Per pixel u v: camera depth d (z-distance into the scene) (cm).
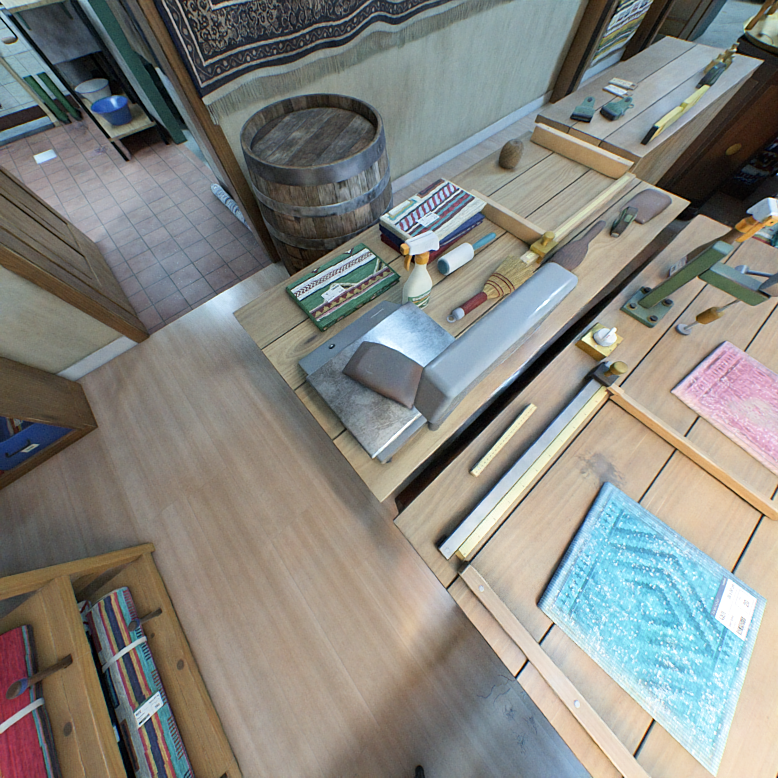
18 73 271.7
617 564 49.2
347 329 66.0
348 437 59.8
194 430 145.7
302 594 114.2
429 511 54.9
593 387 62.4
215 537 124.1
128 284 192.0
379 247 84.3
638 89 112.9
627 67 121.6
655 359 67.5
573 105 109.1
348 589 114.4
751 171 197.0
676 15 306.6
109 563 102.8
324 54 130.4
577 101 110.4
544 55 232.7
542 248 76.4
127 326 158.5
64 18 216.2
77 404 146.6
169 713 92.5
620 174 92.6
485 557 51.4
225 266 196.4
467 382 19.6
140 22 99.5
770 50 132.6
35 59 272.5
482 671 102.5
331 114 107.1
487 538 52.6
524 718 97.0
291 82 129.6
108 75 306.9
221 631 110.0
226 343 168.4
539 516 53.9
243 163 142.2
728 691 41.9
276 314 74.6
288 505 128.7
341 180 91.8
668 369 66.2
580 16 229.0
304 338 71.0
